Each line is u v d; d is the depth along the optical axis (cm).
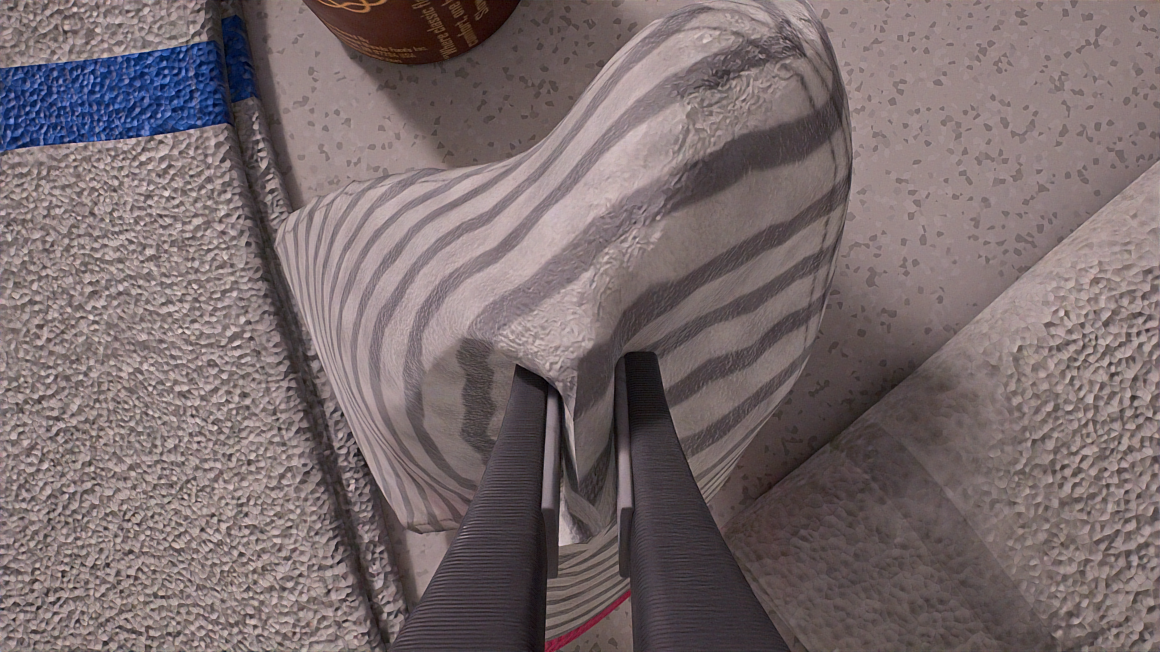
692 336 10.4
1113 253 21.9
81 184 26.0
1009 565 21.0
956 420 21.4
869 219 25.5
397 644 6.4
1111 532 20.9
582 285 8.4
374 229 14.0
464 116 26.4
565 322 8.3
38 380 25.9
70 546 25.7
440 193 12.9
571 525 9.7
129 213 25.8
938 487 21.2
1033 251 25.2
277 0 26.9
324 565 24.9
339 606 24.9
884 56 25.6
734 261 9.8
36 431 25.8
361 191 15.8
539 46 26.3
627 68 10.2
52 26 26.2
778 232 10.2
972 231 25.3
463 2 23.3
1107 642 20.7
